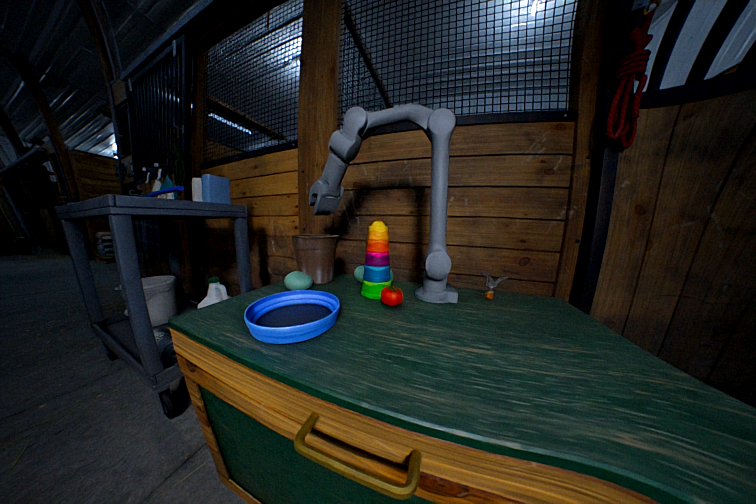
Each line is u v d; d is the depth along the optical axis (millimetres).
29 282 1869
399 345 302
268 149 1105
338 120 973
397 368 250
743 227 473
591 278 625
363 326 359
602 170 564
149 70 1348
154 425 557
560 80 2882
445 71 3027
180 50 1190
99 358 819
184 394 702
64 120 3916
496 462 155
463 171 794
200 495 407
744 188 463
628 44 483
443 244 486
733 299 501
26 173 3705
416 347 298
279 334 281
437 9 1985
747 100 443
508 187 749
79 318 1165
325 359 263
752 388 522
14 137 3728
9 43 2464
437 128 427
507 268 797
